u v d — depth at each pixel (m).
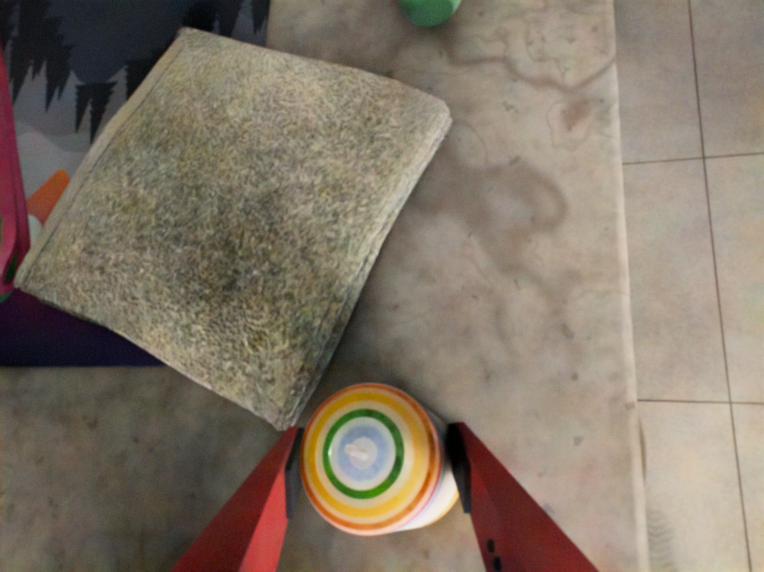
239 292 0.242
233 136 0.266
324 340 0.232
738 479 0.985
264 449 0.242
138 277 0.255
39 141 0.316
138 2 0.329
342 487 0.171
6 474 0.267
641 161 1.179
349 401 0.179
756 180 1.117
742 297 1.064
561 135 0.252
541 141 0.253
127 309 0.252
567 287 0.232
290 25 0.304
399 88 0.254
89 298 0.258
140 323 0.249
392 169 0.242
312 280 0.236
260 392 0.228
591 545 0.205
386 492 0.168
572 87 0.257
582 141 0.249
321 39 0.297
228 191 0.258
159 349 0.244
